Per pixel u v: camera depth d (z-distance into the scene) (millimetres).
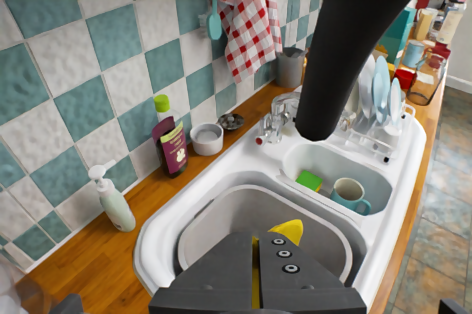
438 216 1570
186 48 618
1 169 386
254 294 171
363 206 742
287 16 925
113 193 517
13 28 326
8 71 343
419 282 1279
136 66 529
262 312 66
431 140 759
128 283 484
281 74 957
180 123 610
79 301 93
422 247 1426
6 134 374
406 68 1121
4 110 359
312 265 119
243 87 892
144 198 635
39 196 462
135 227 577
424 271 1320
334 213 602
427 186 1756
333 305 79
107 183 505
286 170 762
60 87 419
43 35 362
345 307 78
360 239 550
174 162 642
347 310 77
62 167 482
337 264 574
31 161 425
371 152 720
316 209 630
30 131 405
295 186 656
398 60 1030
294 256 129
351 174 734
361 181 723
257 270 165
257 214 732
